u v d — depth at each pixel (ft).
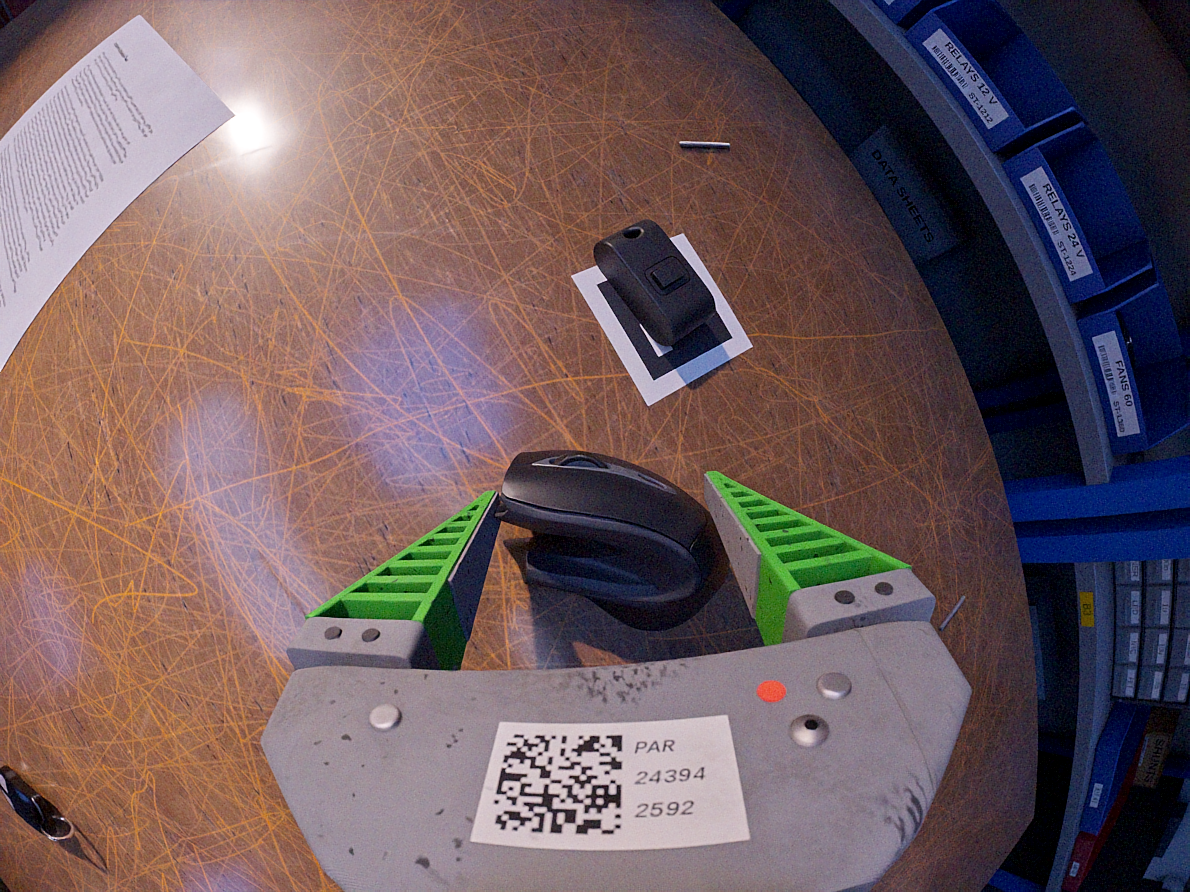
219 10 0.597
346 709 0.227
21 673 0.350
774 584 0.355
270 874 0.468
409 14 0.747
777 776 0.174
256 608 0.561
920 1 0.749
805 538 0.412
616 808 0.170
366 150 0.689
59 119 0.433
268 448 0.598
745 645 0.770
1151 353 1.001
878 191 2.249
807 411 0.869
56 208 0.457
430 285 0.697
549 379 0.733
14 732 0.300
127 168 0.527
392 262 0.684
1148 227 1.001
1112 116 0.877
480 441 0.691
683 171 0.868
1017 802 1.065
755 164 0.934
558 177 0.785
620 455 0.749
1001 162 0.896
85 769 0.372
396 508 0.644
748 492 0.519
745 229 0.890
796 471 0.843
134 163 0.533
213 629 0.532
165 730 0.467
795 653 0.248
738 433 0.816
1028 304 1.907
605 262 0.752
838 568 0.353
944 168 1.970
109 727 0.422
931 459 0.975
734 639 0.766
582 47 0.856
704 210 0.867
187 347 0.567
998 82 1.066
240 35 0.618
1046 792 2.013
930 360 1.023
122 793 0.396
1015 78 0.985
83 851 0.296
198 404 0.567
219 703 0.514
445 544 0.478
